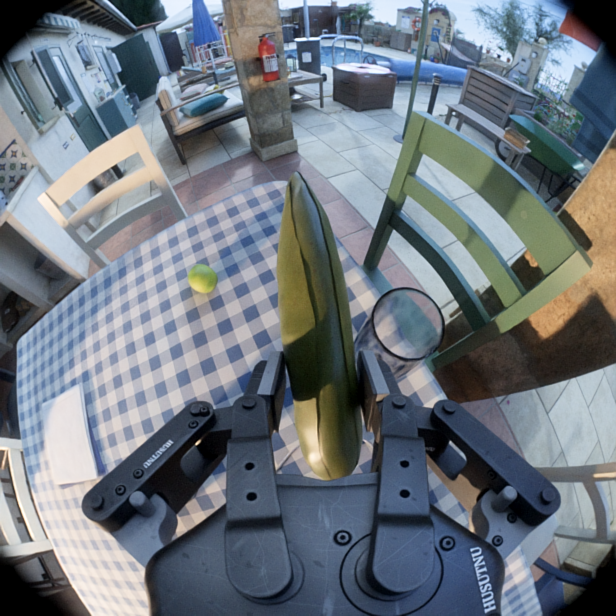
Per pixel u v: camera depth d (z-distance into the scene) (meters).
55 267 1.243
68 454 0.277
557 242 0.224
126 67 3.080
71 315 0.422
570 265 0.209
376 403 0.088
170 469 0.055
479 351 0.606
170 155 2.088
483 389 0.638
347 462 0.100
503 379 0.535
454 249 1.337
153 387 0.350
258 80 1.187
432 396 0.317
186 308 0.409
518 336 0.444
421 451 0.054
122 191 0.569
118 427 0.318
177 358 0.370
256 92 1.264
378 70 1.835
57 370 0.363
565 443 0.760
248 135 2.072
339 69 1.937
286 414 0.328
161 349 0.378
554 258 0.238
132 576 0.181
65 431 0.298
